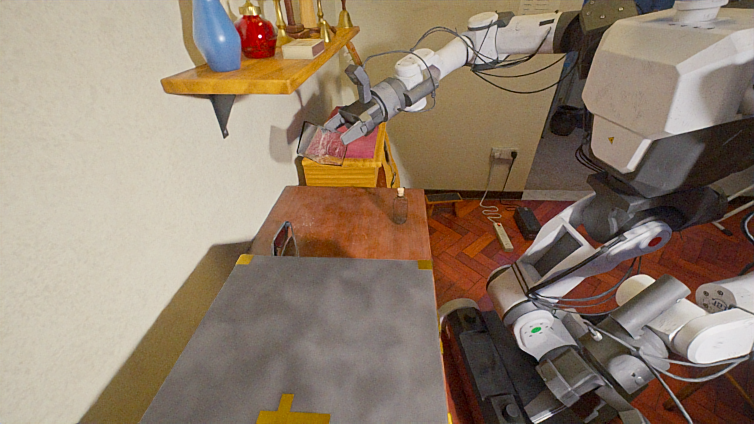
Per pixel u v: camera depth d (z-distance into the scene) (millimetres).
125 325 406
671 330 400
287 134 980
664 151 521
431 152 2119
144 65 426
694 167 528
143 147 428
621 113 555
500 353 1155
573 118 3203
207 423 285
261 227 792
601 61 574
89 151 353
